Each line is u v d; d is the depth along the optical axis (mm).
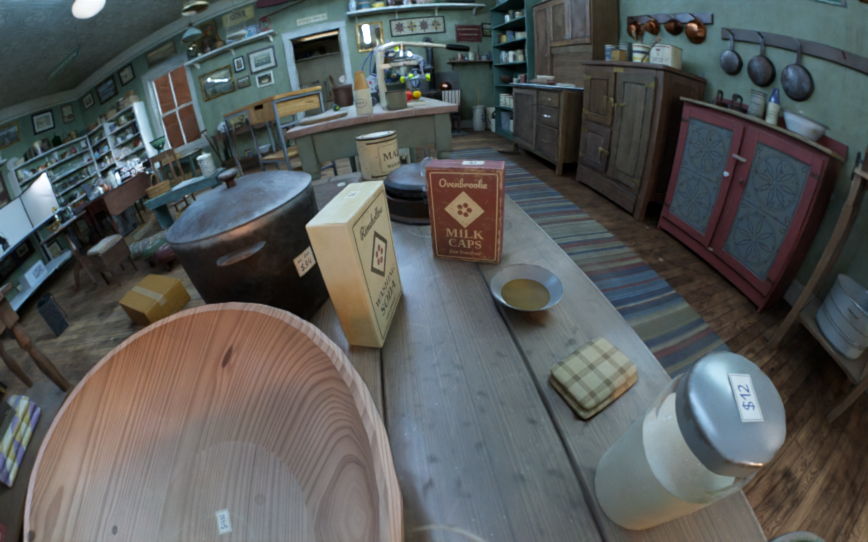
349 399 162
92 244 2979
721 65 997
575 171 2655
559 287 337
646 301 1151
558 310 337
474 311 350
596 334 300
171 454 181
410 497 188
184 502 154
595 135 1974
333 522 147
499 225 383
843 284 498
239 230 251
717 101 1049
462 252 426
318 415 197
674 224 1513
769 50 642
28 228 1793
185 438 196
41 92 1451
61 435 101
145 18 1953
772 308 952
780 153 676
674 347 927
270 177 309
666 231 1641
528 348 297
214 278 266
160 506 143
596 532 145
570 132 2297
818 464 322
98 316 1381
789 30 446
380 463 116
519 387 261
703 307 1066
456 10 3662
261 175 325
